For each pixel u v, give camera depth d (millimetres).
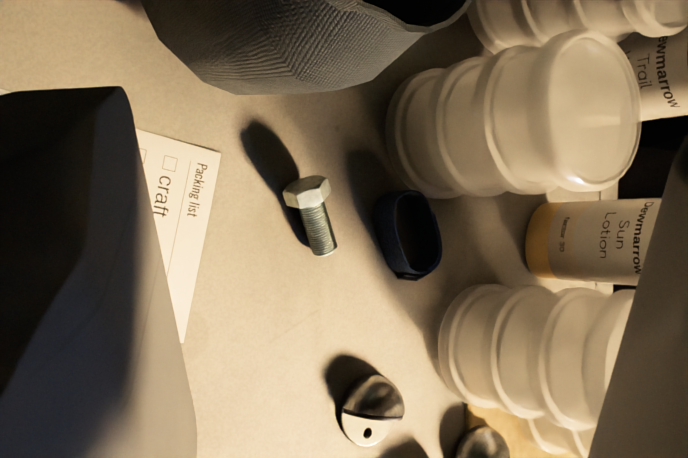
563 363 551
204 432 374
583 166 571
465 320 490
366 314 439
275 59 258
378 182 445
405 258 432
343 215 429
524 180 528
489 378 501
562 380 551
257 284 394
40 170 52
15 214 51
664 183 1622
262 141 396
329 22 239
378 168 445
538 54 538
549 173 545
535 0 536
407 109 460
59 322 57
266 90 302
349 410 422
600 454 64
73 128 58
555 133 550
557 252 499
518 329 523
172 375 93
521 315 525
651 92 456
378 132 445
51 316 56
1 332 51
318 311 418
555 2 550
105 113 69
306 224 398
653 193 1643
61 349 58
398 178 455
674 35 440
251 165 392
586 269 482
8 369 53
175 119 366
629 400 56
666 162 1608
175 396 95
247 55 271
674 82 441
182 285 367
